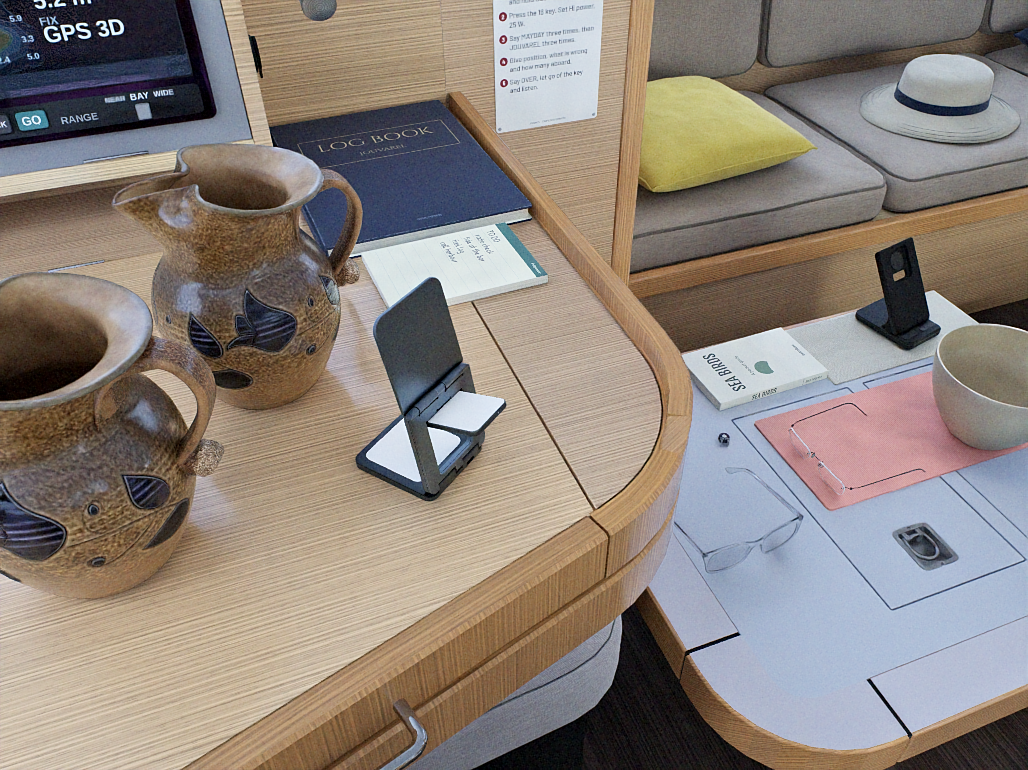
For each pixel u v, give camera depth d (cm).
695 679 92.1
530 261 79.6
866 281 180.2
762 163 162.8
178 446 49.4
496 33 105.7
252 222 54.8
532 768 100.5
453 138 98.3
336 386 67.3
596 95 116.0
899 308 133.3
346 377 68.1
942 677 90.7
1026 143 179.1
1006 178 179.0
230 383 60.4
